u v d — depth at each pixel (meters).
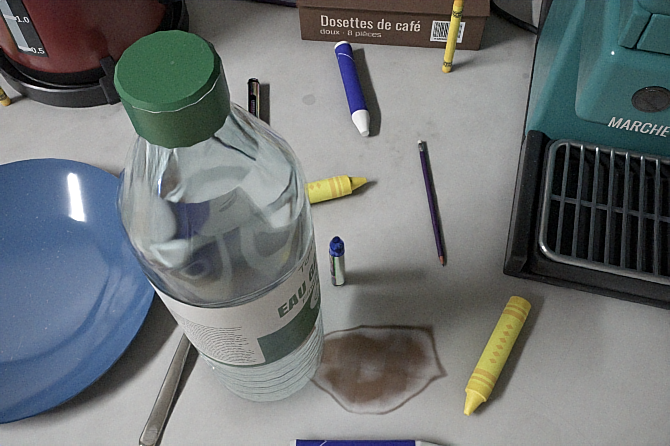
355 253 0.496
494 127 0.551
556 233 0.485
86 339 0.457
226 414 0.440
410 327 0.466
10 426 0.438
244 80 0.581
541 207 0.471
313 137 0.549
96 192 0.510
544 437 0.429
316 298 0.352
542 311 0.471
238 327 0.302
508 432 0.431
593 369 0.450
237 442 0.431
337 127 0.554
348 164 0.536
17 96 0.576
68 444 0.432
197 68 0.205
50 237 0.502
